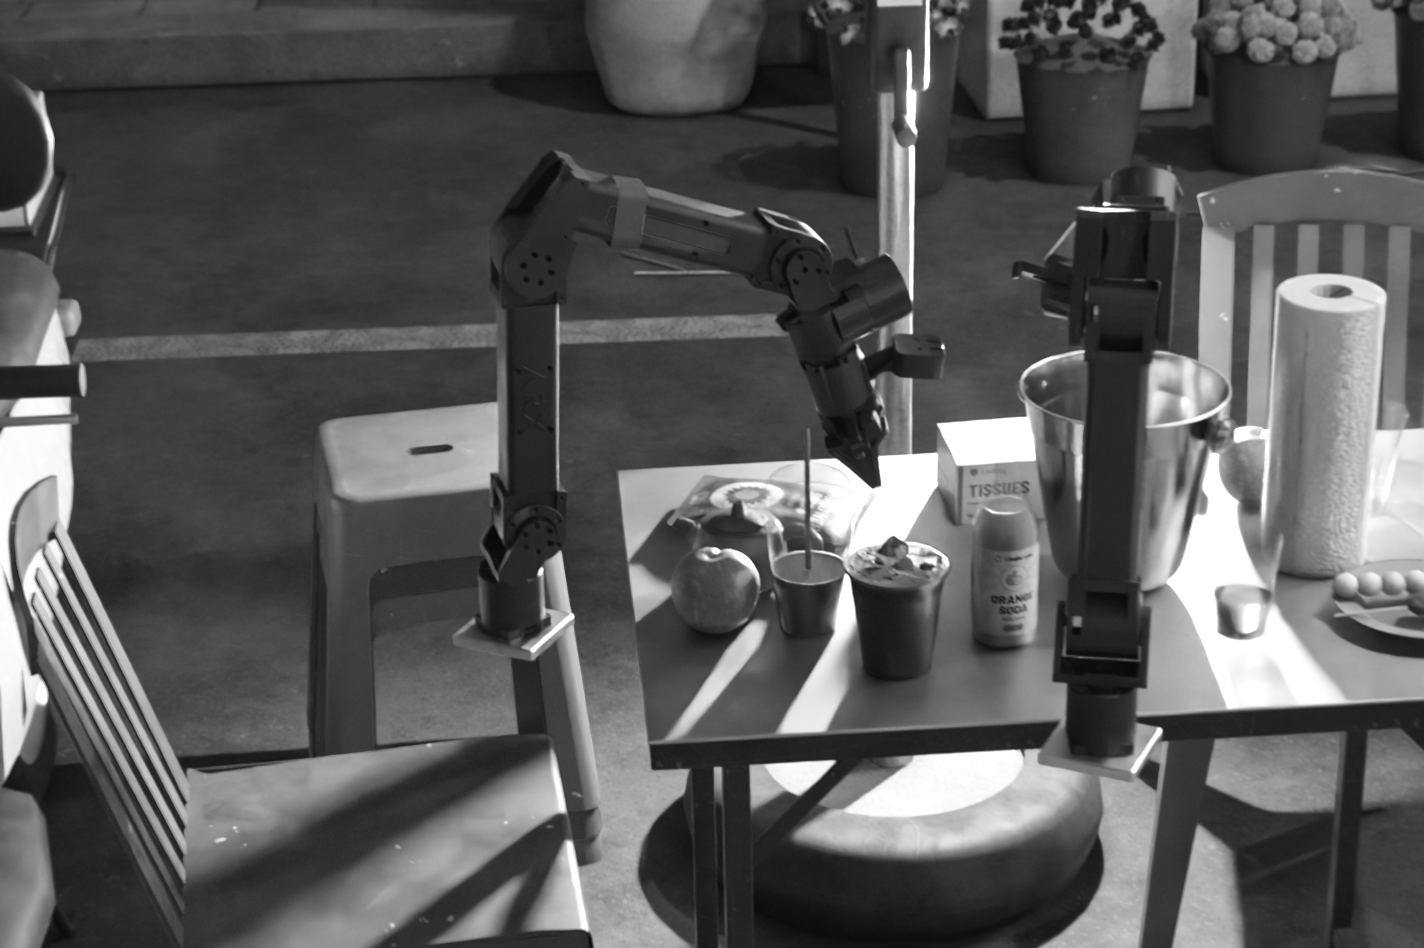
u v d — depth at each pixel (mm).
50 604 2789
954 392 5122
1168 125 6568
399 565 3500
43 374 2641
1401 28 6190
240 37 7032
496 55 7072
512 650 2656
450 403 5138
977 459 2885
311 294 5683
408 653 4244
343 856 2914
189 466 4908
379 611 3518
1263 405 3656
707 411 5071
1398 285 3620
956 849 3445
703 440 4952
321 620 3820
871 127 6061
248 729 4042
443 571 3514
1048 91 6094
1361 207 3621
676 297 5611
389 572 3500
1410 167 6236
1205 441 2650
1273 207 3630
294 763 3096
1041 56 6036
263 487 4818
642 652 2665
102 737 2792
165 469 4899
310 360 5352
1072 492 2681
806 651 2658
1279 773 3851
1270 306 3641
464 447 3602
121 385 5262
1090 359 2395
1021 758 3659
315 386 5231
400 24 7043
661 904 3594
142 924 3584
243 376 5287
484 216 6100
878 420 2683
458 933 2770
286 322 5541
